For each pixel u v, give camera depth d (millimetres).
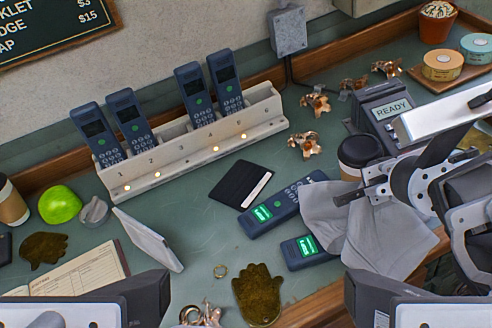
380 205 560
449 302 123
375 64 887
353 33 895
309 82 885
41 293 624
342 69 896
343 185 609
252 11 769
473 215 316
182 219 688
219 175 742
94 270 635
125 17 679
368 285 168
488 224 331
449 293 835
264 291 570
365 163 569
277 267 595
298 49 821
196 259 629
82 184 790
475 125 716
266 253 614
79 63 696
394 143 662
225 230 657
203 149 771
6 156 744
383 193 446
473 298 126
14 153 747
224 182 723
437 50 816
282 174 717
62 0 611
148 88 776
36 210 764
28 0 592
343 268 576
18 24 607
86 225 706
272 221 630
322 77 889
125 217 592
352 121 772
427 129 317
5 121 706
